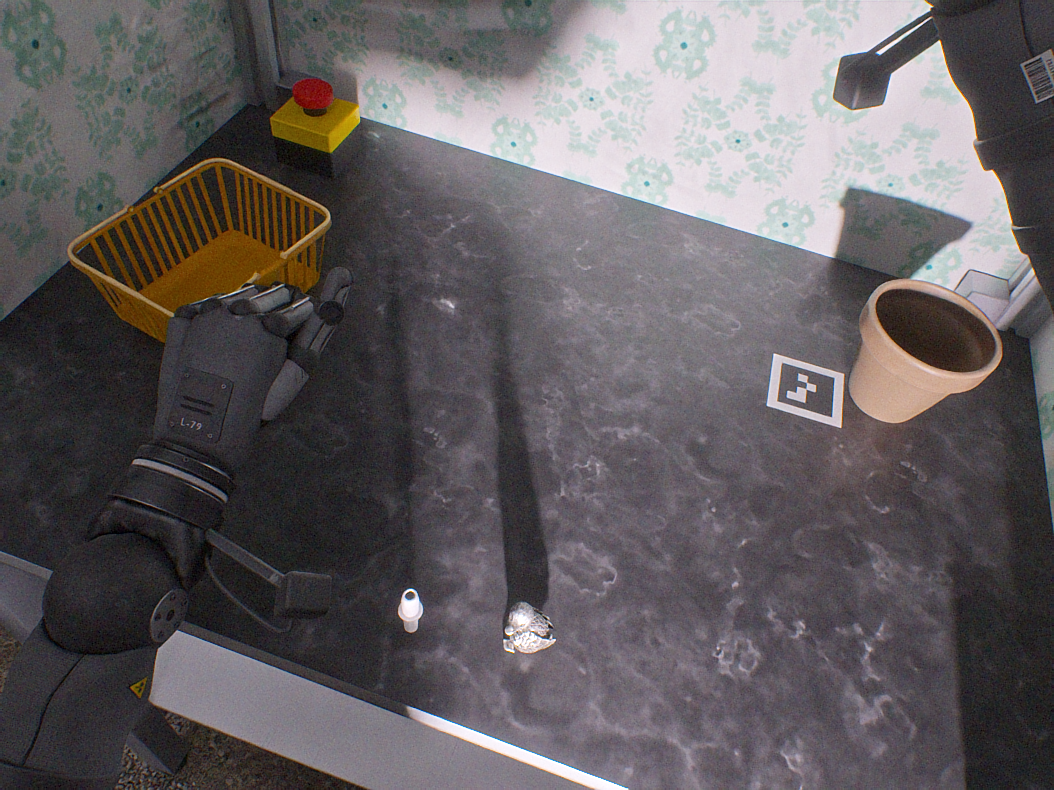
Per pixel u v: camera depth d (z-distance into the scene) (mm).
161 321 612
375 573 560
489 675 524
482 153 897
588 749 502
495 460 634
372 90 882
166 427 469
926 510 656
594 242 822
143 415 619
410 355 693
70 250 608
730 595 584
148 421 616
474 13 780
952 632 587
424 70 844
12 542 541
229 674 1075
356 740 1042
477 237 804
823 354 759
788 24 697
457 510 600
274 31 848
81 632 409
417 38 819
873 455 686
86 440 598
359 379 669
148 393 633
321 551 565
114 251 647
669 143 817
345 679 511
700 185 842
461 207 831
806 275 831
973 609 602
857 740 527
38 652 411
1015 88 342
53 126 649
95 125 692
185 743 1183
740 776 503
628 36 749
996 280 808
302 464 609
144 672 427
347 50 855
